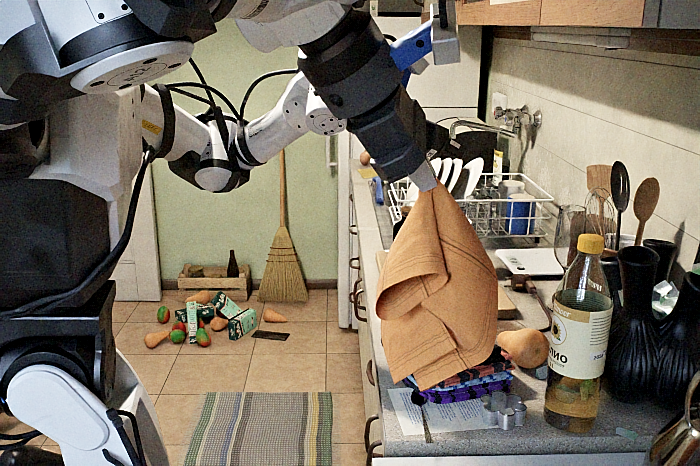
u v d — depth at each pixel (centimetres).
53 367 83.4
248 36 61.7
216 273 359.7
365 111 64.9
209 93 115.7
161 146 108.7
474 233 76.5
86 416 84.4
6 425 238.9
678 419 80.1
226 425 240.2
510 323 128.4
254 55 327.9
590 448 93.5
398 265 74.2
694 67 119.3
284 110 107.1
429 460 90.7
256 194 349.5
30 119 47.3
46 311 79.5
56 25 37.0
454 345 76.8
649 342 95.7
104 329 87.6
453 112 280.9
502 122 256.4
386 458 91.0
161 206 349.8
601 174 126.4
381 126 66.0
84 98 69.7
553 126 197.1
